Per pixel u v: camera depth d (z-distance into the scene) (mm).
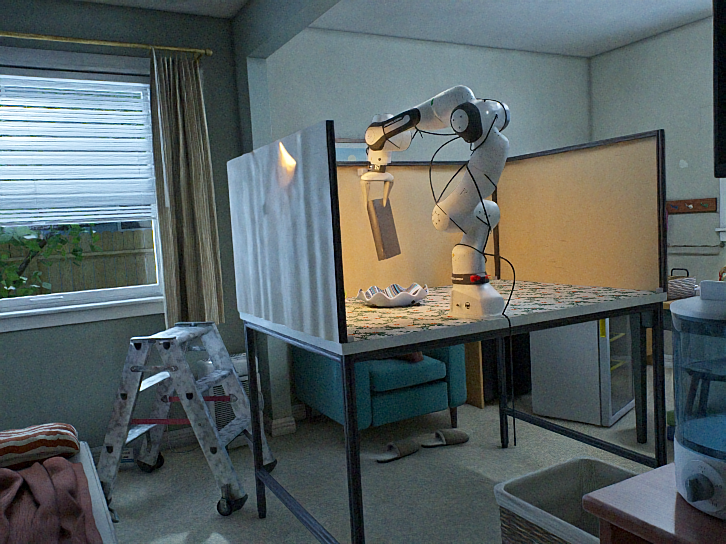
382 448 3301
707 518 841
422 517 2510
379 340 1749
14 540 1548
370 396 3257
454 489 2751
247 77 3447
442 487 2778
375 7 3542
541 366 3616
